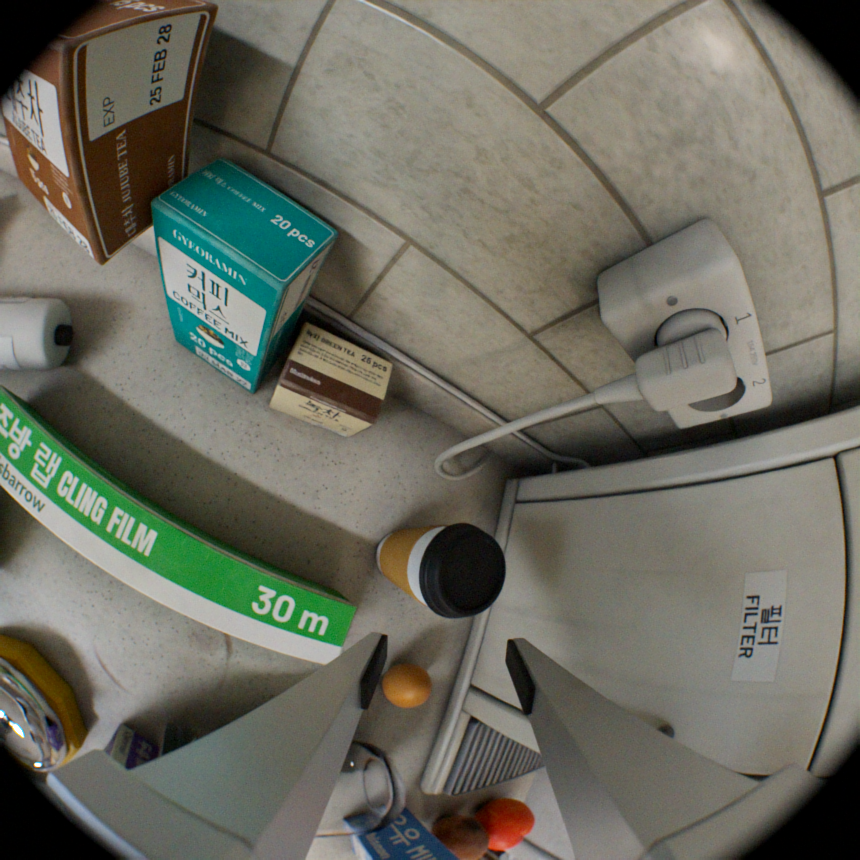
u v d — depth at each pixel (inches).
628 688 5.90
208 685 6.24
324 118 4.19
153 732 4.49
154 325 7.80
